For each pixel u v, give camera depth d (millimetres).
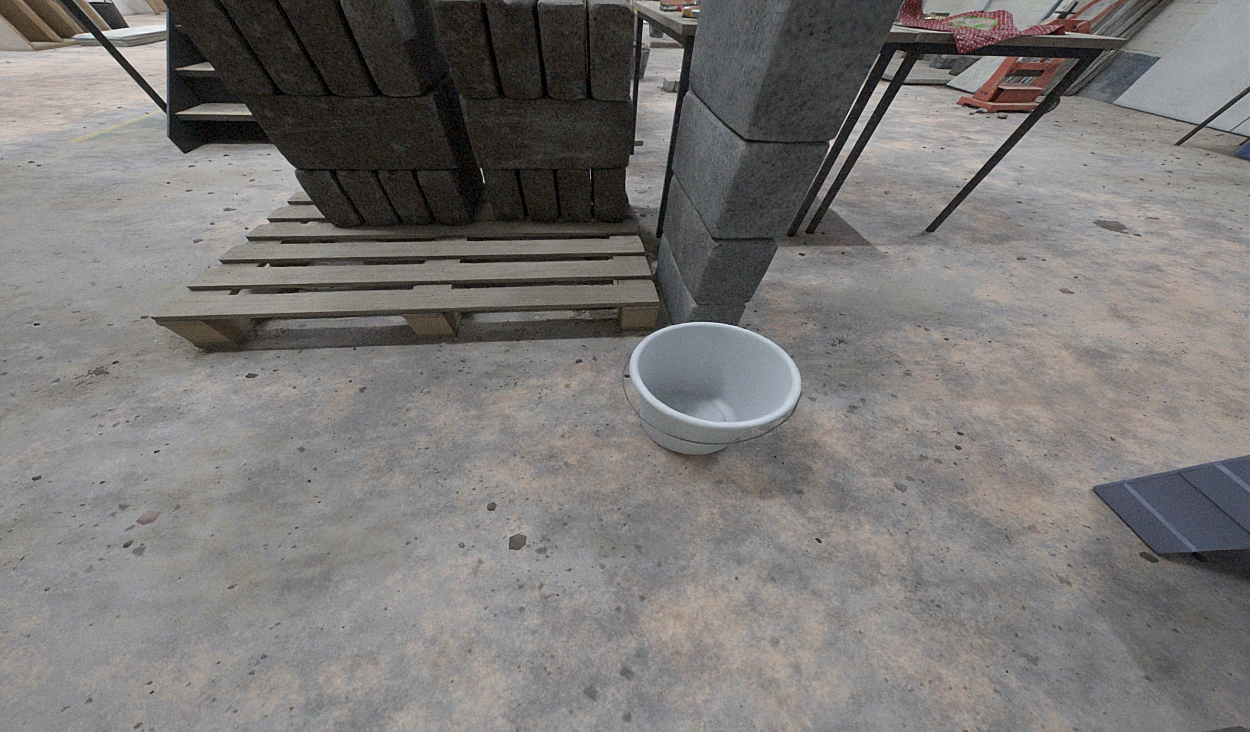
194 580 644
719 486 794
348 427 865
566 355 1050
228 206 1606
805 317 1205
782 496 783
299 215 1302
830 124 564
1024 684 583
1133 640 628
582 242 1236
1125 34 3512
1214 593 682
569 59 913
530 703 550
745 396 863
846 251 1511
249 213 1569
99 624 598
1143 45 3521
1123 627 641
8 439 816
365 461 808
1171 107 3364
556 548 699
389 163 1094
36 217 1488
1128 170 2335
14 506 719
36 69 3273
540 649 594
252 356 1009
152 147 2061
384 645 591
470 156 1363
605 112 1032
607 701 554
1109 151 2608
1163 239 1680
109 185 1711
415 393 940
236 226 1490
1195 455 888
